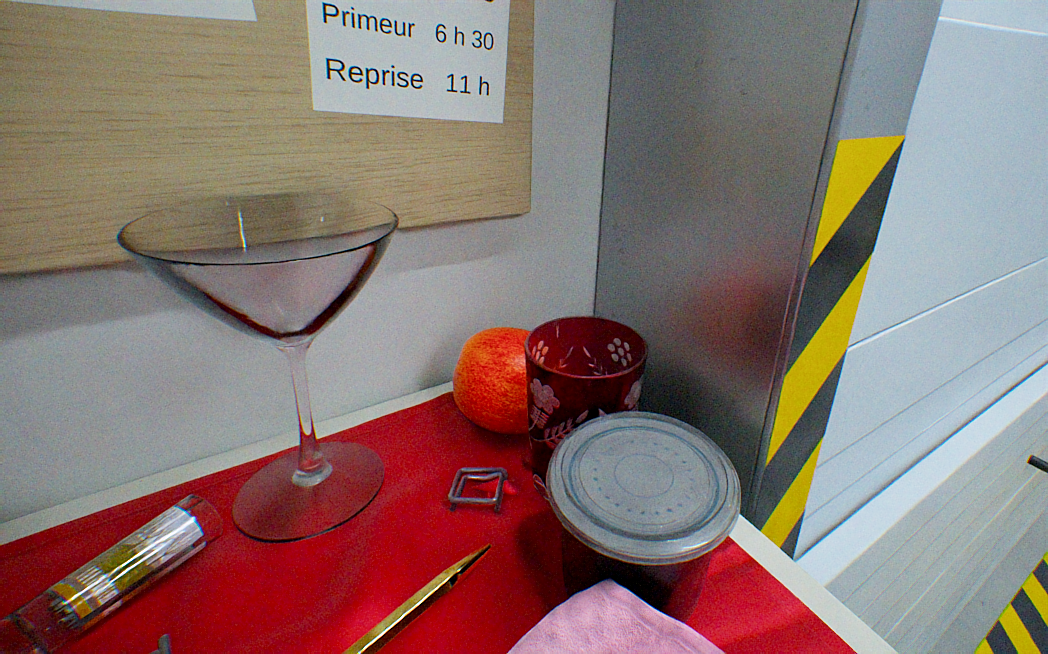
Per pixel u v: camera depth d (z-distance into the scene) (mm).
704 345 429
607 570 251
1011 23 655
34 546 308
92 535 314
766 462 403
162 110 289
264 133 317
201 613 271
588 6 431
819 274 356
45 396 316
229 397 369
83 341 316
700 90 389
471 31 366
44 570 296
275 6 302
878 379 666
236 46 298
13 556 303
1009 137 651
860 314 573
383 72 342
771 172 354
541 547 319
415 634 271
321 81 324
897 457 817
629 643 240
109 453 342
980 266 751
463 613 282
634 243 475
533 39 396
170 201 303
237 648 258
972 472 937
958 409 932
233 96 304
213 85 297
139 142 288
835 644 284
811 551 693
